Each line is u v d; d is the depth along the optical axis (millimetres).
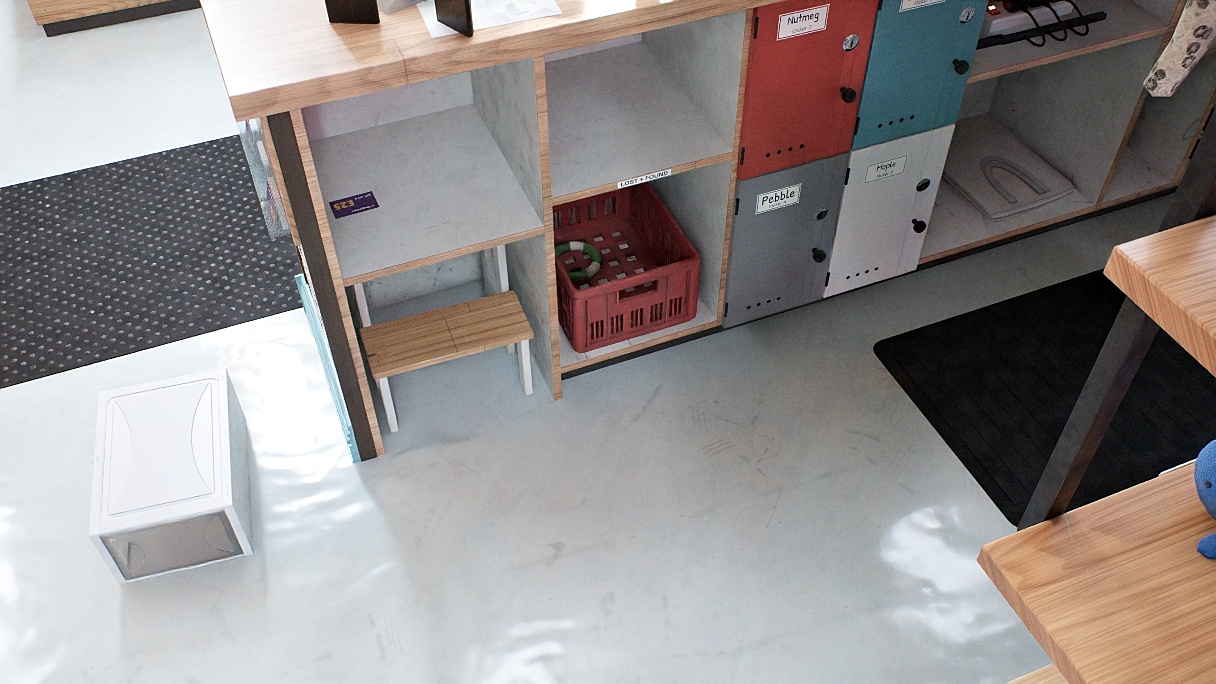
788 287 2405
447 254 1979
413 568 2091
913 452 2280
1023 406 2353
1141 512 1092
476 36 1657
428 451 2289
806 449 2287
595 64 2299
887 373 2435
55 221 2817
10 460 2279
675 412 2360
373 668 1947
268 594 2053
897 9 1976
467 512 2181
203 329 2540
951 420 2325
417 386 2416
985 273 2663
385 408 2266
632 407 2370
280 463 2269
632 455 2279
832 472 2245
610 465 2261
